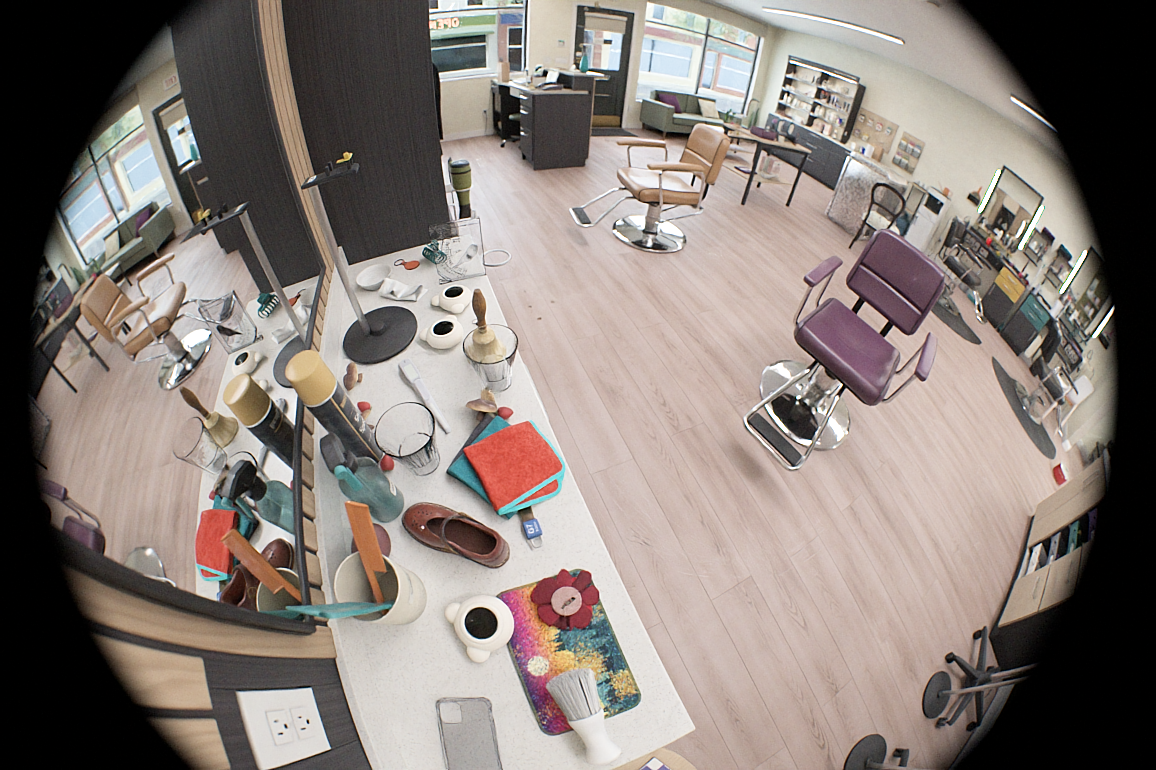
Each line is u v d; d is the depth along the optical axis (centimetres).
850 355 123.2
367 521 34.3
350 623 36.3
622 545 124.3
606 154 406.9
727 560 120.4
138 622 7.7
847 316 142.6
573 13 345.3
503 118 411.2
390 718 30.6
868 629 95.6
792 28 364.7
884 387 111.8
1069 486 76.2
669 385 172.7
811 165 476.7
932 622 89.8
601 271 229.4
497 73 362.9
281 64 39.4
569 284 218.5
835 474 143.6
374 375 66.8
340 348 71.0
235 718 11.1
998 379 202.1
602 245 251.1
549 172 348.7
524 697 35.3
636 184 218.9
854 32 234.7
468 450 54.6
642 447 150.8
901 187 281.4
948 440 156.5
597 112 497.1
